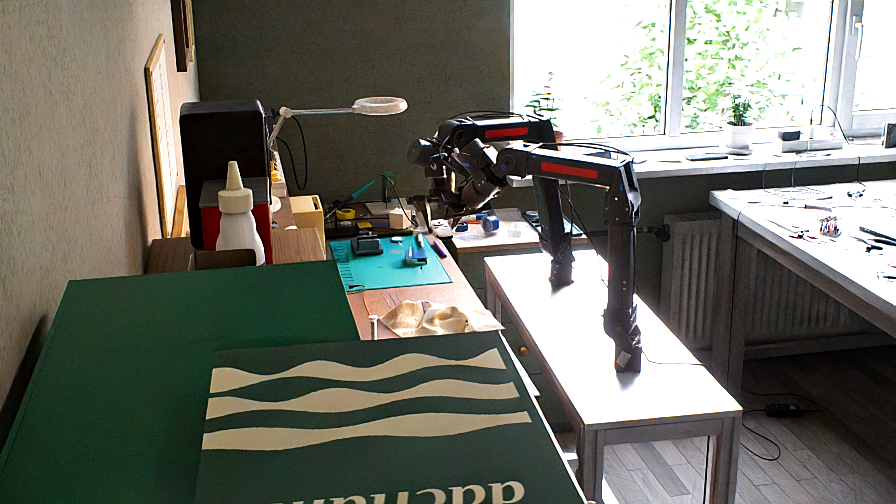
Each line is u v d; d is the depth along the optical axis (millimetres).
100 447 415
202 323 534
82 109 801
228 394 412
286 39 3488
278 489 346
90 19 888
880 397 3888
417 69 3605
